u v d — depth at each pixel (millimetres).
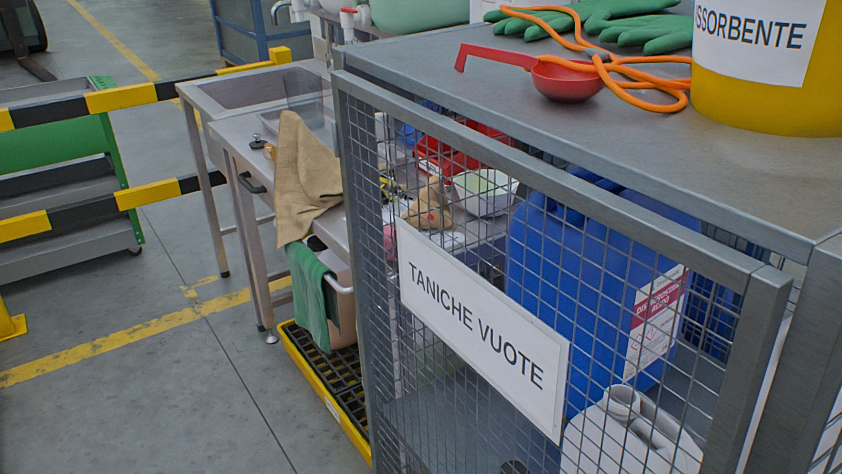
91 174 2996
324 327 1411
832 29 499
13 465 1915
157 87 2407
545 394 661
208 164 3901
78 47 6867
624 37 804
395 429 1176
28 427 2048
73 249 2760
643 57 757
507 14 931
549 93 641
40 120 2238
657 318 1103
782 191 465
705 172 498
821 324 409
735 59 552
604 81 620
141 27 7709
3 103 2690
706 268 445
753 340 430
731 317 1449
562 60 658
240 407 2093
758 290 415
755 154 525
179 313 2560
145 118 4709
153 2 9305
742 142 548
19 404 2140
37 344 2419
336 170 1480
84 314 2578
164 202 3458
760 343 426
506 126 631
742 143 546
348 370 2109
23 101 2705
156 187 2557
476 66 791
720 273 436
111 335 2450
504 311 680
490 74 758
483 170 1433
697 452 823
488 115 650
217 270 2835
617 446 837
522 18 910
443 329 817
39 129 2505
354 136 952
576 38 879
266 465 1882
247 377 2218
